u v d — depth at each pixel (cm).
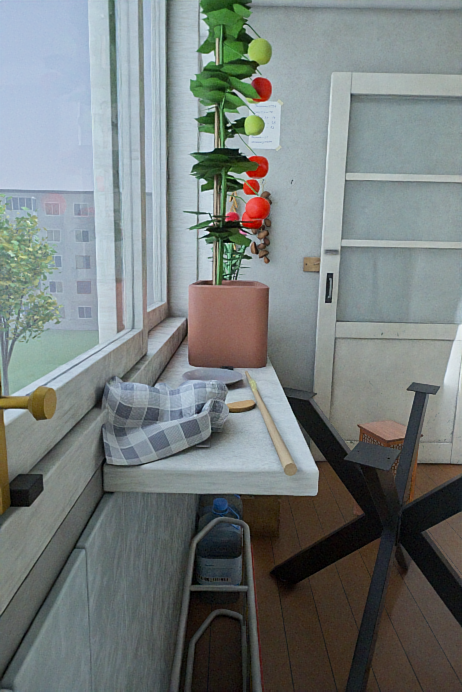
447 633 138.9
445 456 259.9
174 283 126.8
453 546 183.2
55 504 31.8
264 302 85.0
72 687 32.8
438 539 187.8
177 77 117.0
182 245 124.9
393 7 223.3
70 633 32.1
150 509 65.7
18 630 26.4
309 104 232.6
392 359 250.5
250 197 241.1
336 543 145.8
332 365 249.9
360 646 116.5
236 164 88.7
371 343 248.8
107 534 41.7
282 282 249.5
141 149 65.2
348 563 171.1
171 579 94.2
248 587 108.4
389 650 132.2
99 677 40.0
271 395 68.1
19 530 26.3
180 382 74.6
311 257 245.3
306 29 226.1
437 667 126.9
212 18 80.4
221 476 43.1
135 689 57.0
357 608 148.4
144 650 63.1
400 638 136.6
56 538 32.1
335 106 225.1
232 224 91.5
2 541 24.3
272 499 183.8
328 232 236.5
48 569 30.8
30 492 26.3
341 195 233.0
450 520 202.4
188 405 48.7
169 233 124.3
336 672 124.6
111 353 51.1
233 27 83.4
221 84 81.6
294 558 155.8
